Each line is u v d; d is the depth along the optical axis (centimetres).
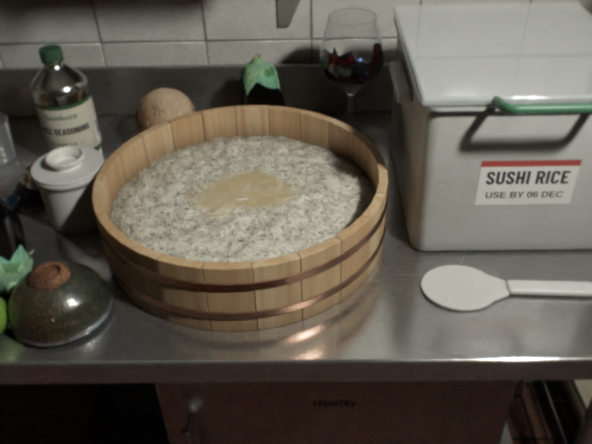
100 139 114.8
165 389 87.0
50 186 92.2
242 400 88.3
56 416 119.5
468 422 90.9
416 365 76.9
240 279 75.6
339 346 78.6
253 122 108.7
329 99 126.1
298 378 78.5
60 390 124.4
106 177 91.8
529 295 85.1
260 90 111.3
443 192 86.0
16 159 115.7
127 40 121.6
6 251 84.7
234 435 93.1
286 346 78.7
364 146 97.2
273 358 77.2
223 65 122.8
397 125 106.0
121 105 127.1
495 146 81.7
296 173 99.1
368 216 82.2
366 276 87.8
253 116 108.0
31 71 123.0
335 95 125.5
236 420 91.0
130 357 77.8
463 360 76.6
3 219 86.9
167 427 92.4
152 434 142.1
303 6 117.5
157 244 85.6
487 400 88.0
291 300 79.4
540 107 72.3
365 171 99.0
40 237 97.2
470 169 83.8
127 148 97.5
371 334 80.0
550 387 179.7
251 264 75.3
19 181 106.0
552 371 77.4
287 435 93.1
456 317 82.1
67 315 77.9
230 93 125.4
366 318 82.3
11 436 116.3
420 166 84.9
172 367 77.4
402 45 93.9
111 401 130.9
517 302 84.1
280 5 116.8
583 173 84.1
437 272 88.2
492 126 80.0
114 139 120.9
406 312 83.0
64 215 95.7
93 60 124.0
